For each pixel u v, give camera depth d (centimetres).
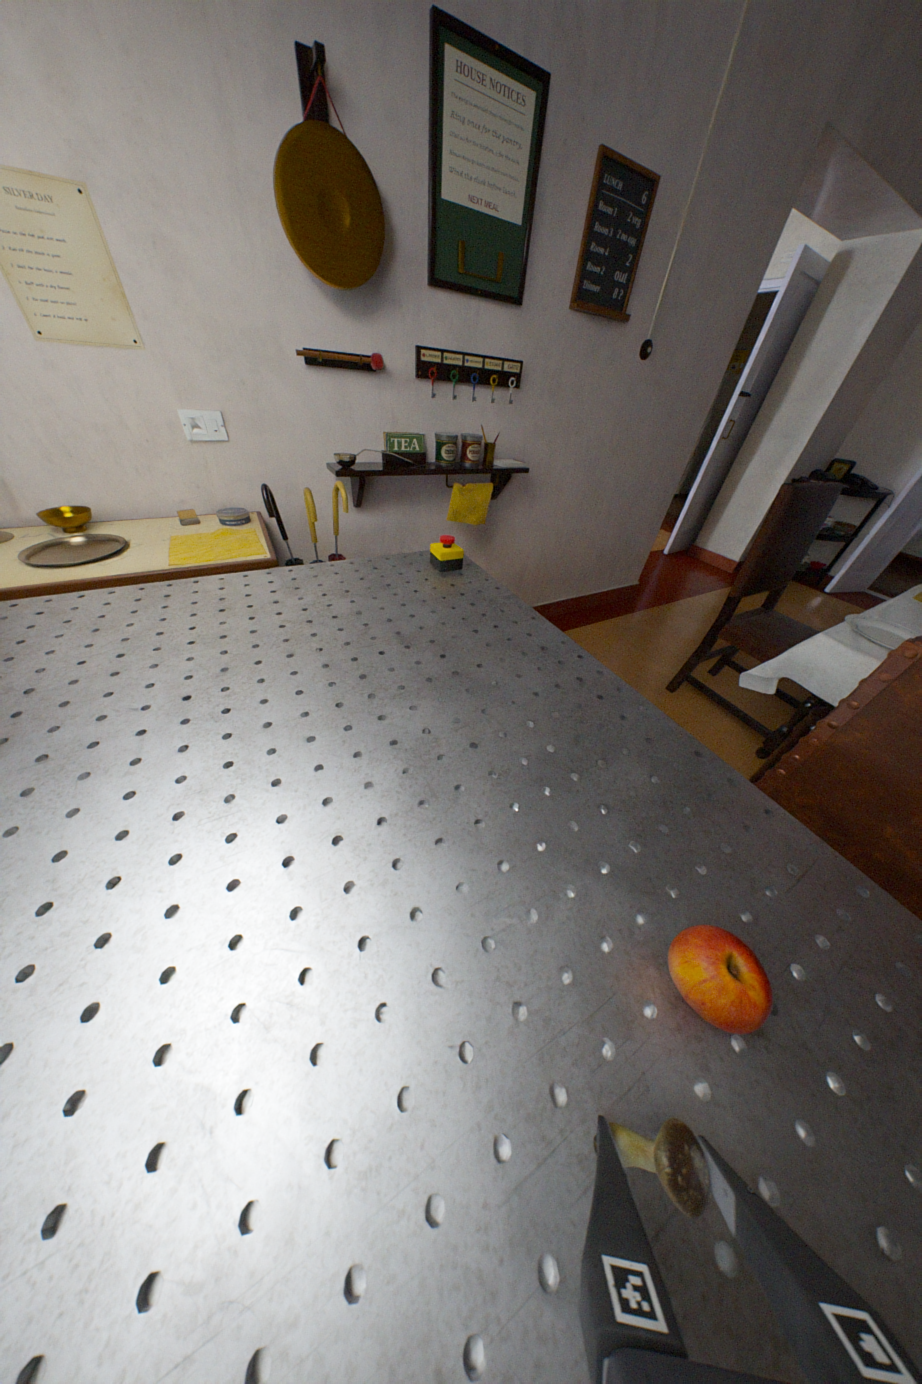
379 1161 22.7
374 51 78.6
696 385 179.2
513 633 73.0
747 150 126.1
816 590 309.4
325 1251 20.1
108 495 101.8
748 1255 15.8
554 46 90.4
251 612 71.3
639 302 140.9
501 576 193.1
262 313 95.1
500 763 47.7
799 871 39.5
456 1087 25.4
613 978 30.9
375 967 30.3
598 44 93.7
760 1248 15.3
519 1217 21.5
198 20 67.2
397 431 127.6
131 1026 26.4
